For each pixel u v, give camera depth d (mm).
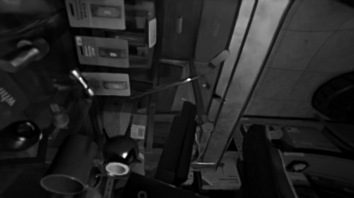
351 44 1303
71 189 386
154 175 89
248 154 139
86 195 1290
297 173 1462
